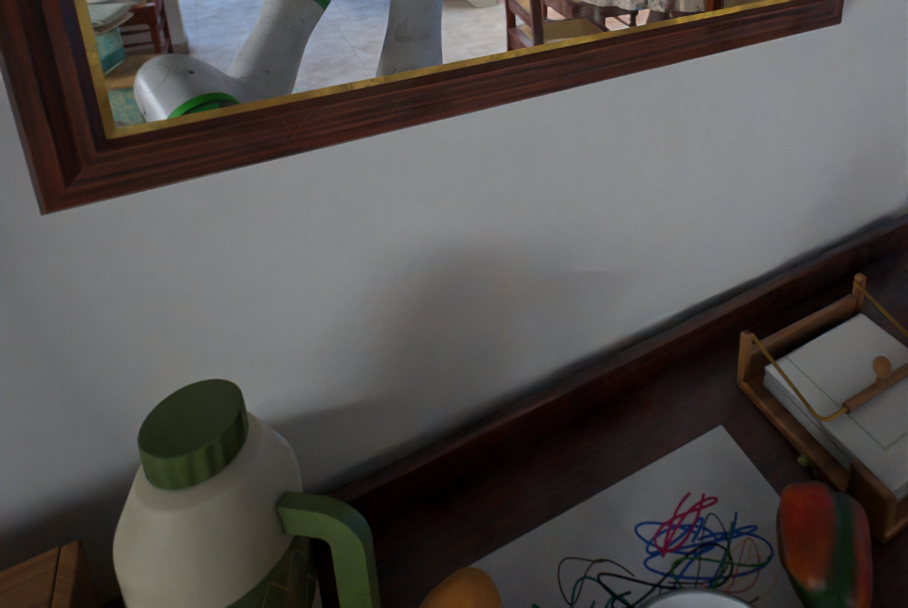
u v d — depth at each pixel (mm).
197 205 480
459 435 631
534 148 623
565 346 710
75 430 476
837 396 689
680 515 610
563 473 647
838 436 645
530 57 573
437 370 630
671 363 758
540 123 619
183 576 372
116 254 461
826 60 819
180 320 495
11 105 391
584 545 585
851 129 884
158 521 375
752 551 581
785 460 661
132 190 432
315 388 568
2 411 449
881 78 890
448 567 567
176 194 471
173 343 496
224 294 507
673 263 767
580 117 642
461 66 544
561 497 625
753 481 641
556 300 687
